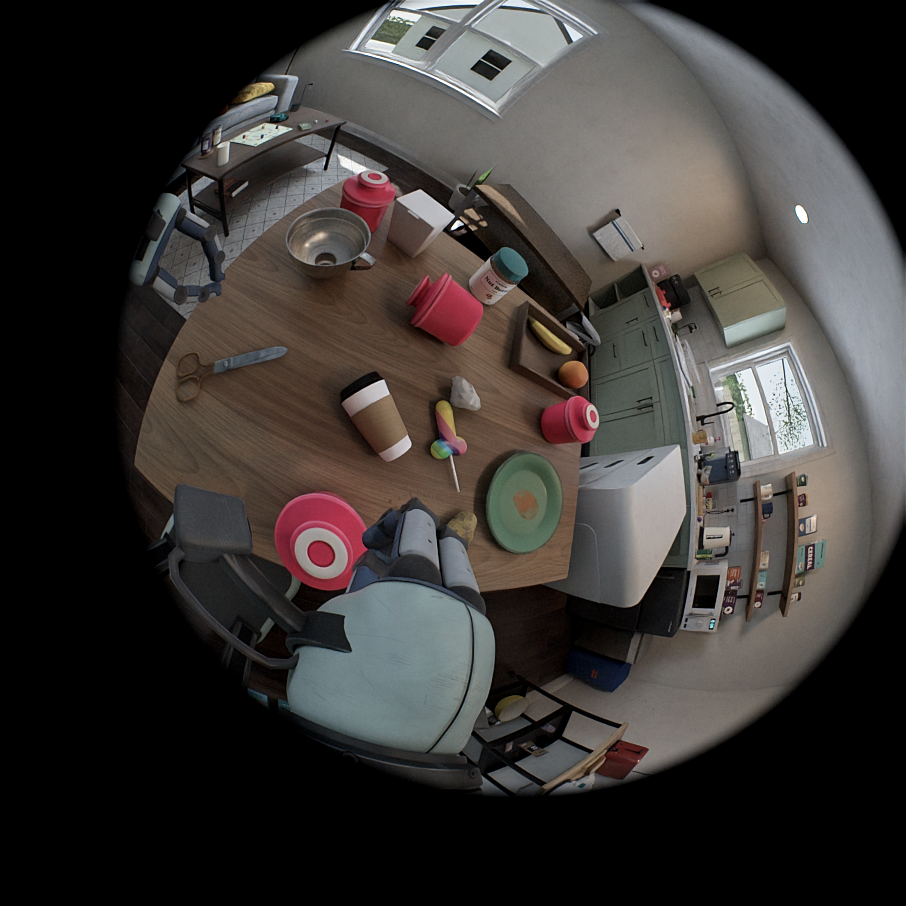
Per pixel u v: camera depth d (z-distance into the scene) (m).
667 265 2.050
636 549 0.462
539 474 0.457
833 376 0.717
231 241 0.417
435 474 0.324
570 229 1.981
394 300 0.347
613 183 1.461
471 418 0.396
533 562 0.389
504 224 1.790
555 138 1.194
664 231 1.725
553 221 1.934
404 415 0.317
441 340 0.365
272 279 0.199
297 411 0.212
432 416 0.348
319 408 0.235
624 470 0.716
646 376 1.668
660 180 1.294
